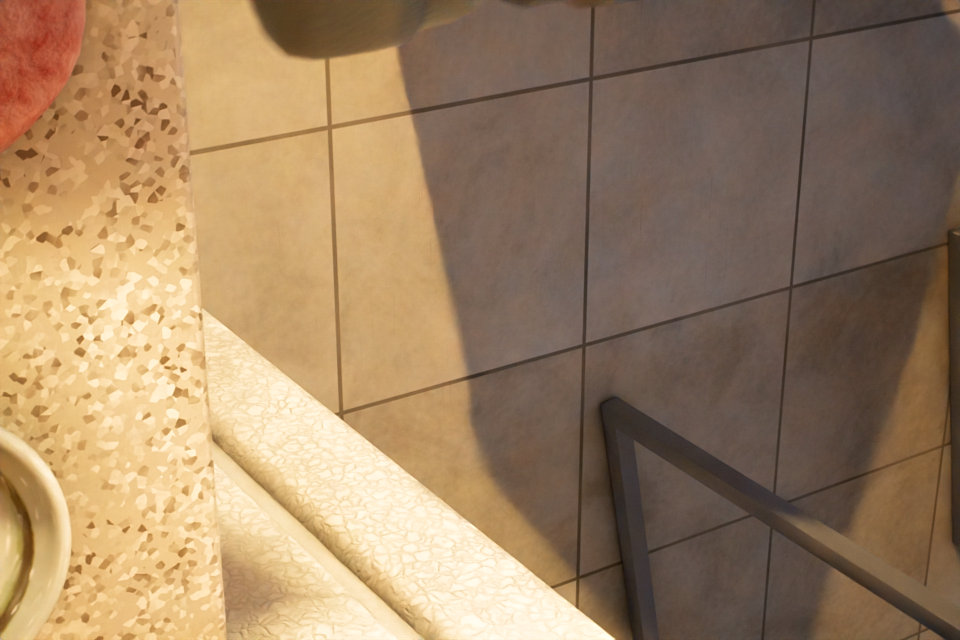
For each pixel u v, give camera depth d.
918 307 2.147
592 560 1.984
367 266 1.663
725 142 1.865
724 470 1.750
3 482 0.484
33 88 0.443
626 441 1.907
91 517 0.519
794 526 1.652
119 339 0.502
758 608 2.185
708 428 2.013
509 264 1.759
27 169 0.468
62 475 0.508
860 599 2.299
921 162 2.053
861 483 2.210
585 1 0.090
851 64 1.929
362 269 1.661
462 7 0.086
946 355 2.213
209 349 0.936
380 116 1.610
